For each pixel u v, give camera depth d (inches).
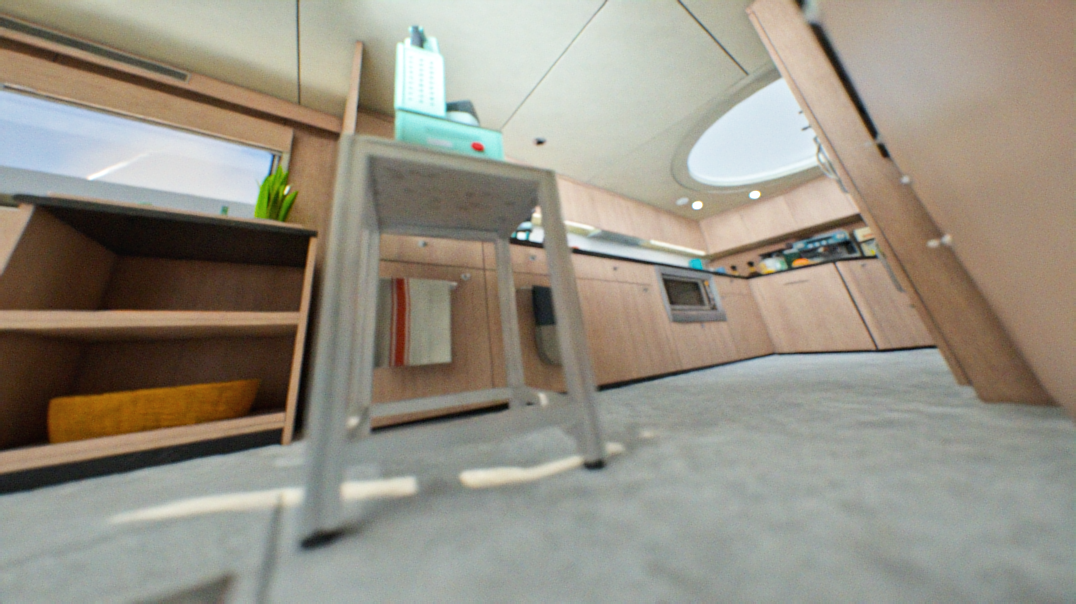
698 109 68.48
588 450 20.12
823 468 17.91
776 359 87.97
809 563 10.76
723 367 75.18
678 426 28.55
